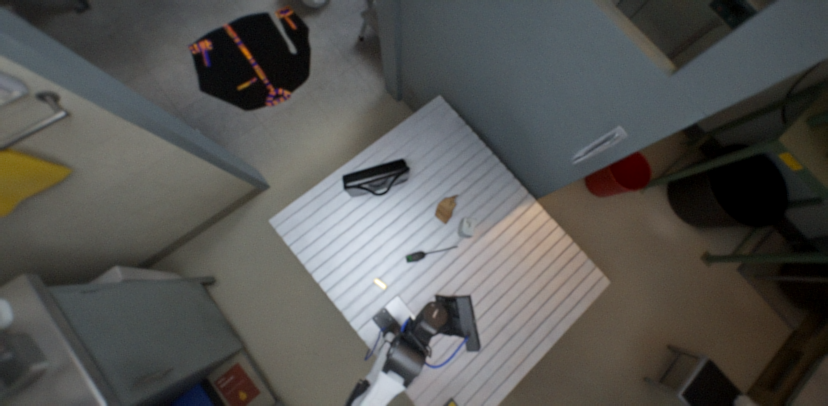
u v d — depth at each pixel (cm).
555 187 125.6
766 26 48.1
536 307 114.2
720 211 176.4
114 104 86.5
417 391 104.1
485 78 115.5
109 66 190.0
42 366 78.1
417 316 59.7
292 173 187.5
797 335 194.5
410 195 119.6
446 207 114.4
